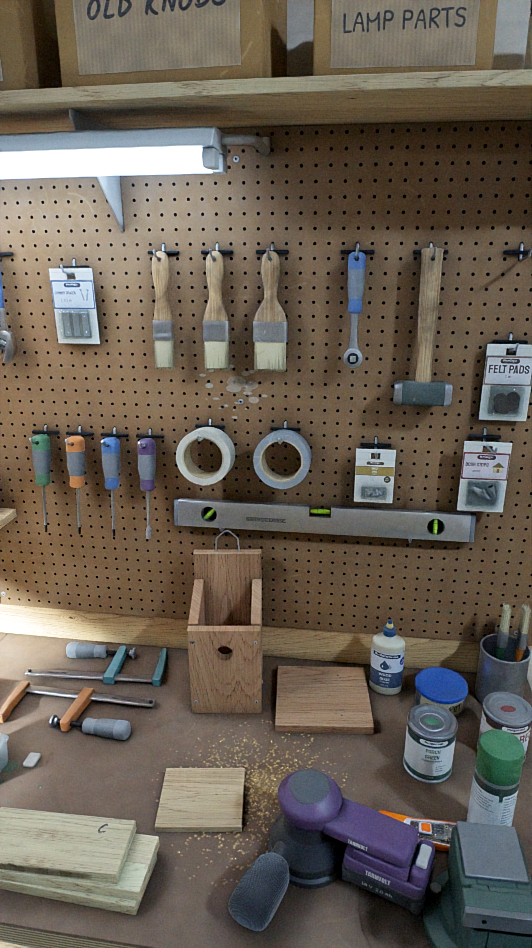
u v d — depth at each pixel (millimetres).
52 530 1356
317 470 1222
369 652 1353
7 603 1442
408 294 1086
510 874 772
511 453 1156
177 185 1078
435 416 1152
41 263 1158
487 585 1254
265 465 1192
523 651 1211
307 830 866
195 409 1214
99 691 1282
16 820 920
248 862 917
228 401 1199
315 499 1243
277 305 1092
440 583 1268
